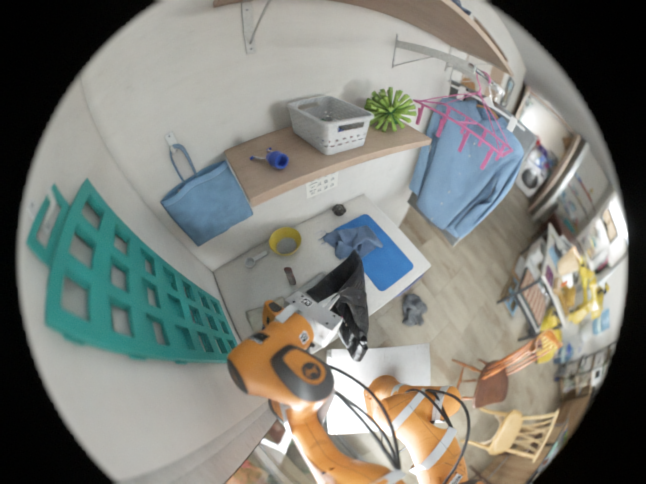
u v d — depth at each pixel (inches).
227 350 17.18
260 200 13.00
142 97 6.27
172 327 10.09
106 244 5.92
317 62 12.46
